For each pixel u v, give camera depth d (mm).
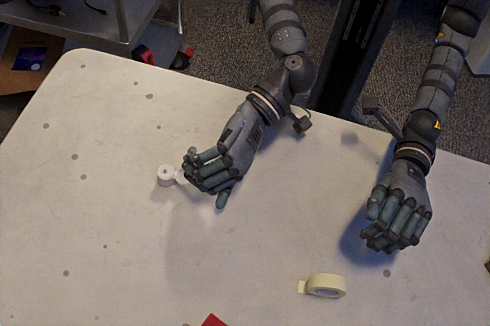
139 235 640
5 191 670
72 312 568
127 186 686
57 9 1233
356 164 722
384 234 525
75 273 601
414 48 1954
